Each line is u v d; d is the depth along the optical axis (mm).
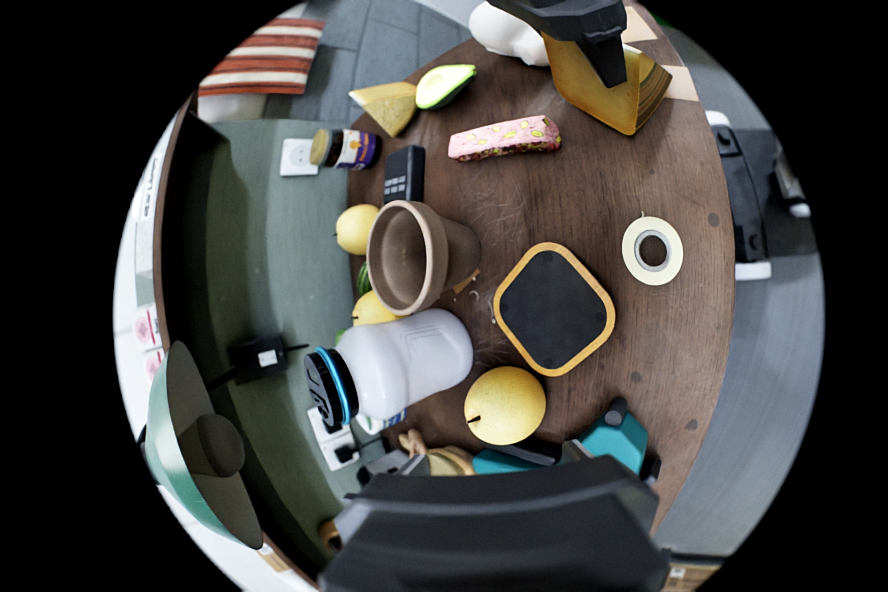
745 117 371
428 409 450
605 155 199
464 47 251
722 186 130
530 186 259
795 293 422
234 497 151
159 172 120
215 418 138
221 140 252
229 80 186
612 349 237
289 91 304
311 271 474
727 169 457
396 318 389
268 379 411
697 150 136
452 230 268
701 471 774
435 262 232
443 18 603
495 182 284
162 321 165
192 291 280
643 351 216
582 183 223
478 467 342
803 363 394
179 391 141
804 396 371
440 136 320
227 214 316
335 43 369
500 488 77
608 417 214
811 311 355
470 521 63
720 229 144
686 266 175
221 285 329
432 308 391
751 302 602
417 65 591
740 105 359
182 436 106
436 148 329
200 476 127
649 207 186
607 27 58
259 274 389
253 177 341
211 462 112
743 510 524
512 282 277
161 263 158
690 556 704
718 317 160
